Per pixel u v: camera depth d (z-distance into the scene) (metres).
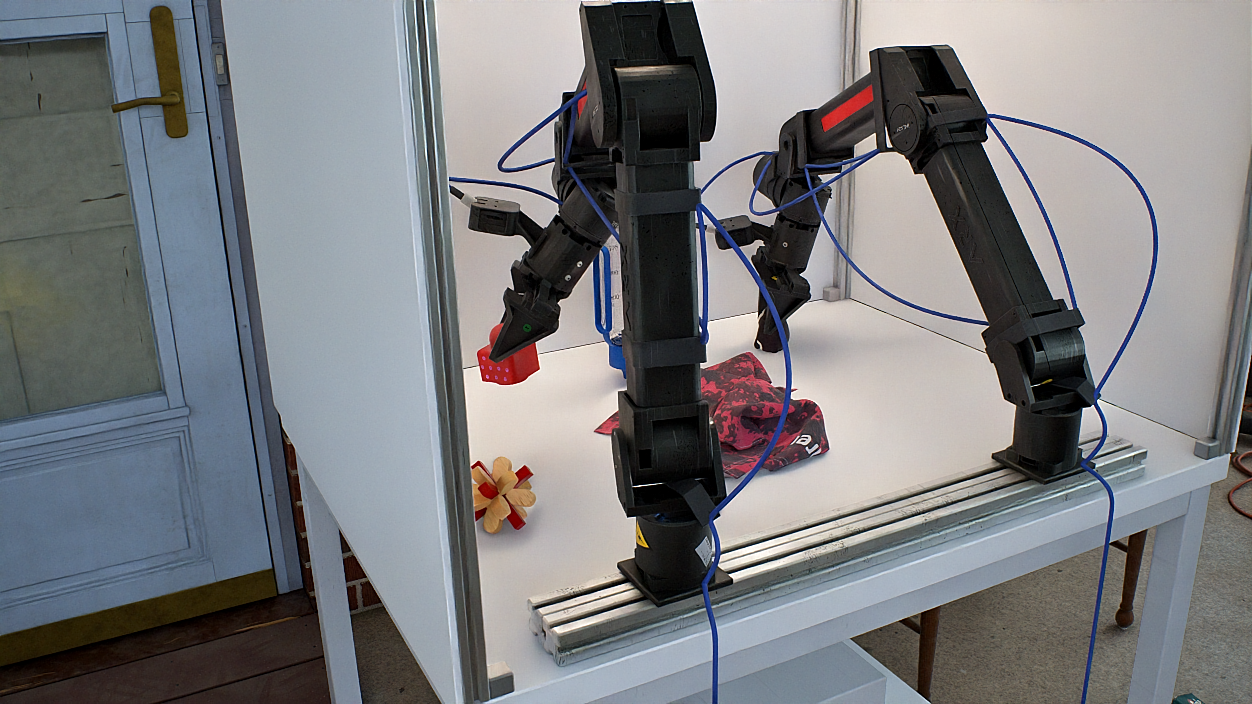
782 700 1.313
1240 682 2.064
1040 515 1.058
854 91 1.251
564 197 1.125
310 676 2.125
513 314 1.108
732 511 1.086
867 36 1.576
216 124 2.012
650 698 0.903
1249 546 2.529
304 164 0.951
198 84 1.970
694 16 0.849
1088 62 1.248
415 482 0.796
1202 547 2.535
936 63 1.202
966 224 1.105
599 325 1.389
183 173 2.002
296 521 2.291
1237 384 1.142
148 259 2.013
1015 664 2.151
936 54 1.202
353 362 0.911
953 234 1.128
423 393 0.733
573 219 1.099
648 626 0.885
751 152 1.585
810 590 0.949
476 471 1.046
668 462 0.873
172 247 2.029
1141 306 1.035
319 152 0.890
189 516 2.195
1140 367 1.258
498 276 1.463
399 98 0.666
